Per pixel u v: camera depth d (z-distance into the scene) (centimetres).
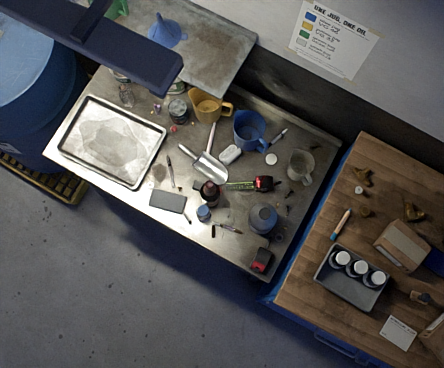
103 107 196.6
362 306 158.6
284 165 192.4
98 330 263.1
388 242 156.0
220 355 261.0
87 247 273.4
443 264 160.9
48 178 267.0
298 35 143.7
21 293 266.9
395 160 170.5
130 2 160.1
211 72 154.5
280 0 132.7
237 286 269.5
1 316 263.8
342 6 121.3
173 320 265.0
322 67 153.0
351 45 134.3
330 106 174.2
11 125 198.0
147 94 198.5
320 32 136.5
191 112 197.0
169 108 186.8
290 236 186.1
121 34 86.9
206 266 271.9
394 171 169.6
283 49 155.7
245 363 260.1
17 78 184.9
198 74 154.3
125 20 158.5
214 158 190.1
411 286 160.6
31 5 88.3
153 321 264.7
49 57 184.8
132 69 85.4
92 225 276.3
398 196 167.6
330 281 160.4
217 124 195.9
